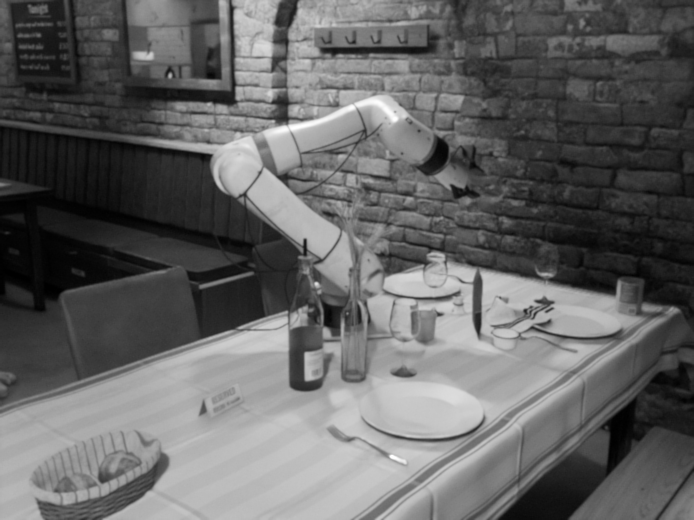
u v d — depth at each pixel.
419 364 1.916
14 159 5.772
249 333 2.118
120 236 4.552
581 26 2.954
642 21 2.811
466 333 2.140
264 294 2.723
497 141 3.286
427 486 1.358
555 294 2.514
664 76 2.799
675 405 2.983
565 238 3.162
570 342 2.081
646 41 2.815
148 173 4.719
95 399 1.702
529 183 3.225
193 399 1.705
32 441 1.515
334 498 1.324
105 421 1.599
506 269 3.384
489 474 1.512
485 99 3.283
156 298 2.373
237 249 4.276
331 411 1.652
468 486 1.447
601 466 2.902
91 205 5.147
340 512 1.283
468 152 1.984
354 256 1.755
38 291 4.578
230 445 1.503
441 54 3.517
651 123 2.859
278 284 2.776
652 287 2.984
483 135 3.332
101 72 5.134
